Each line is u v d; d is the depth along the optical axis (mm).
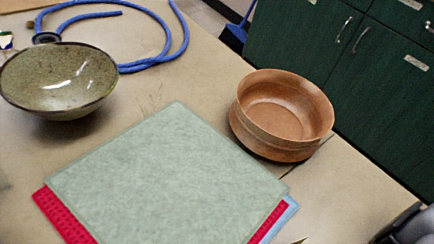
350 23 1471
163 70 548
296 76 508
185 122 466
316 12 1576
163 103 494
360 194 446
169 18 667
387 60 1414
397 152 1556
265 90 526
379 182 468
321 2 1535
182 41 618
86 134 426
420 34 1279
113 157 402
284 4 1695
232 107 485
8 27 546
